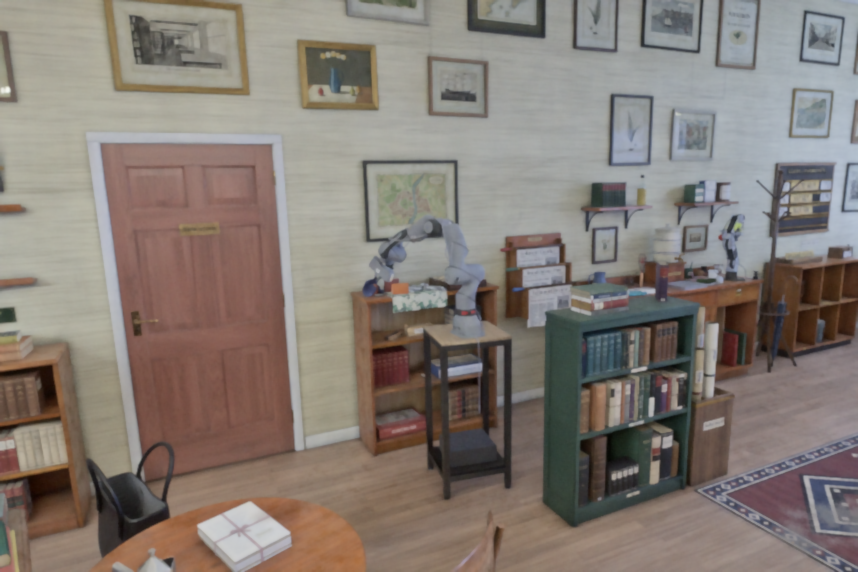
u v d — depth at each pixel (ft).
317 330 12.179
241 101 10.789
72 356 10.272
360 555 5.036
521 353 14.638
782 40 16.916
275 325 11.777
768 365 16.597
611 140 14.685
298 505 5.854
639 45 14.649
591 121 14.388
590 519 9.587
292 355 11.988
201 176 10.710
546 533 9.255
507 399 10.282
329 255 12.022
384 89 11.945
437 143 12.667
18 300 9.781
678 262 15.385
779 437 12.449
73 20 9.471
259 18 10.687
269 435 12.110
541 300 13.664
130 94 9.994
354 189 12.021
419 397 13.437
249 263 11.360
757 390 15.219
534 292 13.535
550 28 13.431
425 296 11.844
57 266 9.945
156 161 10.346
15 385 9.033
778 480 10.660
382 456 12.034
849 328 19.121
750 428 12.930
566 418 9.247
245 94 10.755
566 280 14.302
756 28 16.308
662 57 15.043
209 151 10.698
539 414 14.006
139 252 10.503
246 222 11.195
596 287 9.318
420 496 10.450
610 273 15.500
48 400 9.874
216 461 11.714
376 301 11.408
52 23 9.357
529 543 9.010
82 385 10.418
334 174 11.784
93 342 10.380
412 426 12.441
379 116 11.994
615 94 14.490
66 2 9.391
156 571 4.152
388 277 11.640
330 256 12.035
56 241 9.878
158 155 10.344
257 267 11.452
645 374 9.668
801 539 8.914
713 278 15.183
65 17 9.418
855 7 18.117
